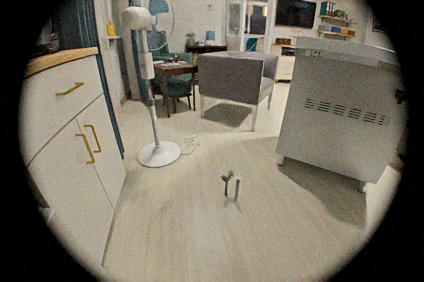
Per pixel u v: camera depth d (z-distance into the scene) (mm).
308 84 962
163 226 859
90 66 703
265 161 1353
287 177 1195
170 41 3218
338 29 3504
